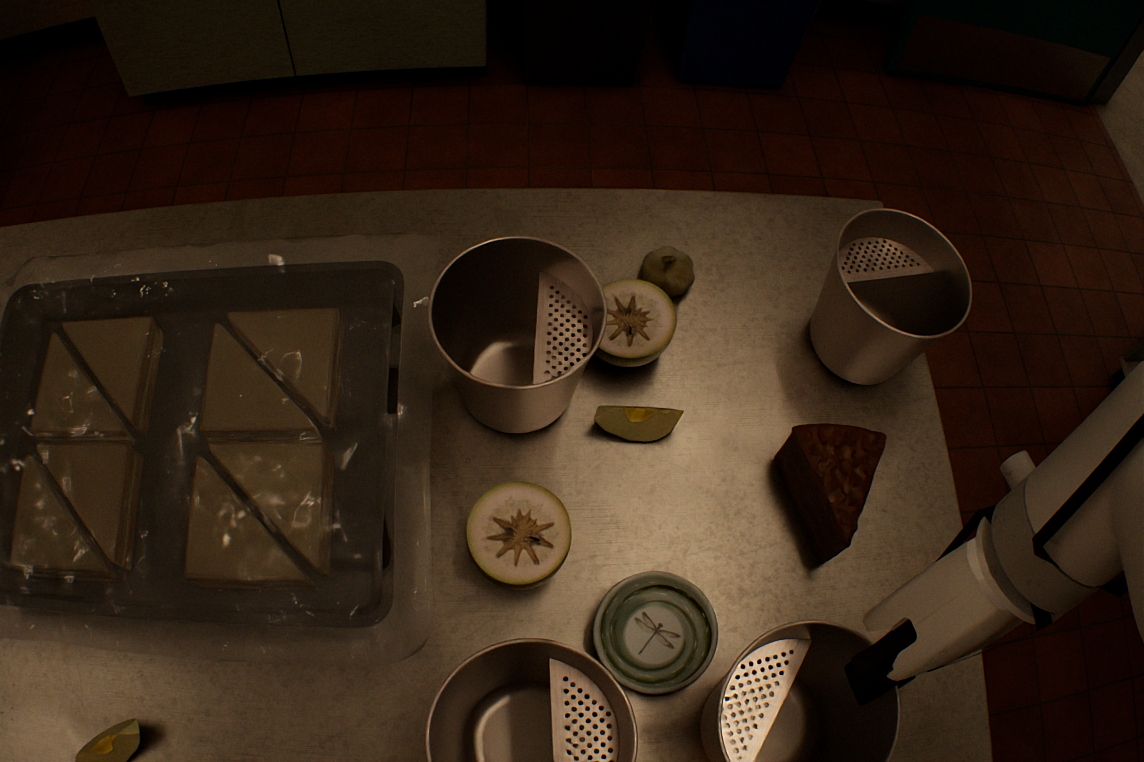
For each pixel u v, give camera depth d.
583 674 0.522
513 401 0.599
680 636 0.619
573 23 1.861
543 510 0.616
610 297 0.703
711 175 1.981
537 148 1.980
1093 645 1.530
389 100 2.027
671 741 0.592
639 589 0.628
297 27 1.766
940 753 0.593
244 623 0.555
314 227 0.766
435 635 0.616
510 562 0.603
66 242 0.746
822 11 2.282
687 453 0.693
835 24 2.308
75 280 0.665
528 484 0.622
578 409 0.703
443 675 0.603
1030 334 1.863
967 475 1.687
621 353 0.679
